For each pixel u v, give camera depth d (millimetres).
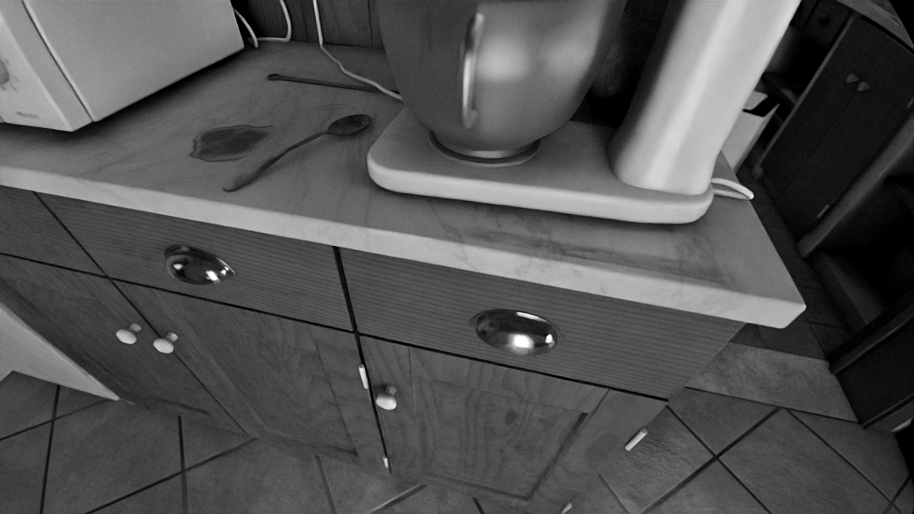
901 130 1292
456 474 826
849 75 1511
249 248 438
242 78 593
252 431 969
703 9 255
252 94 549
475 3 236
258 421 906
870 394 1130
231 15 614
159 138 454
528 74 266
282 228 368
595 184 345
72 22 408
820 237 1588
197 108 514
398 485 1016
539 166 365
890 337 1101
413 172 354
